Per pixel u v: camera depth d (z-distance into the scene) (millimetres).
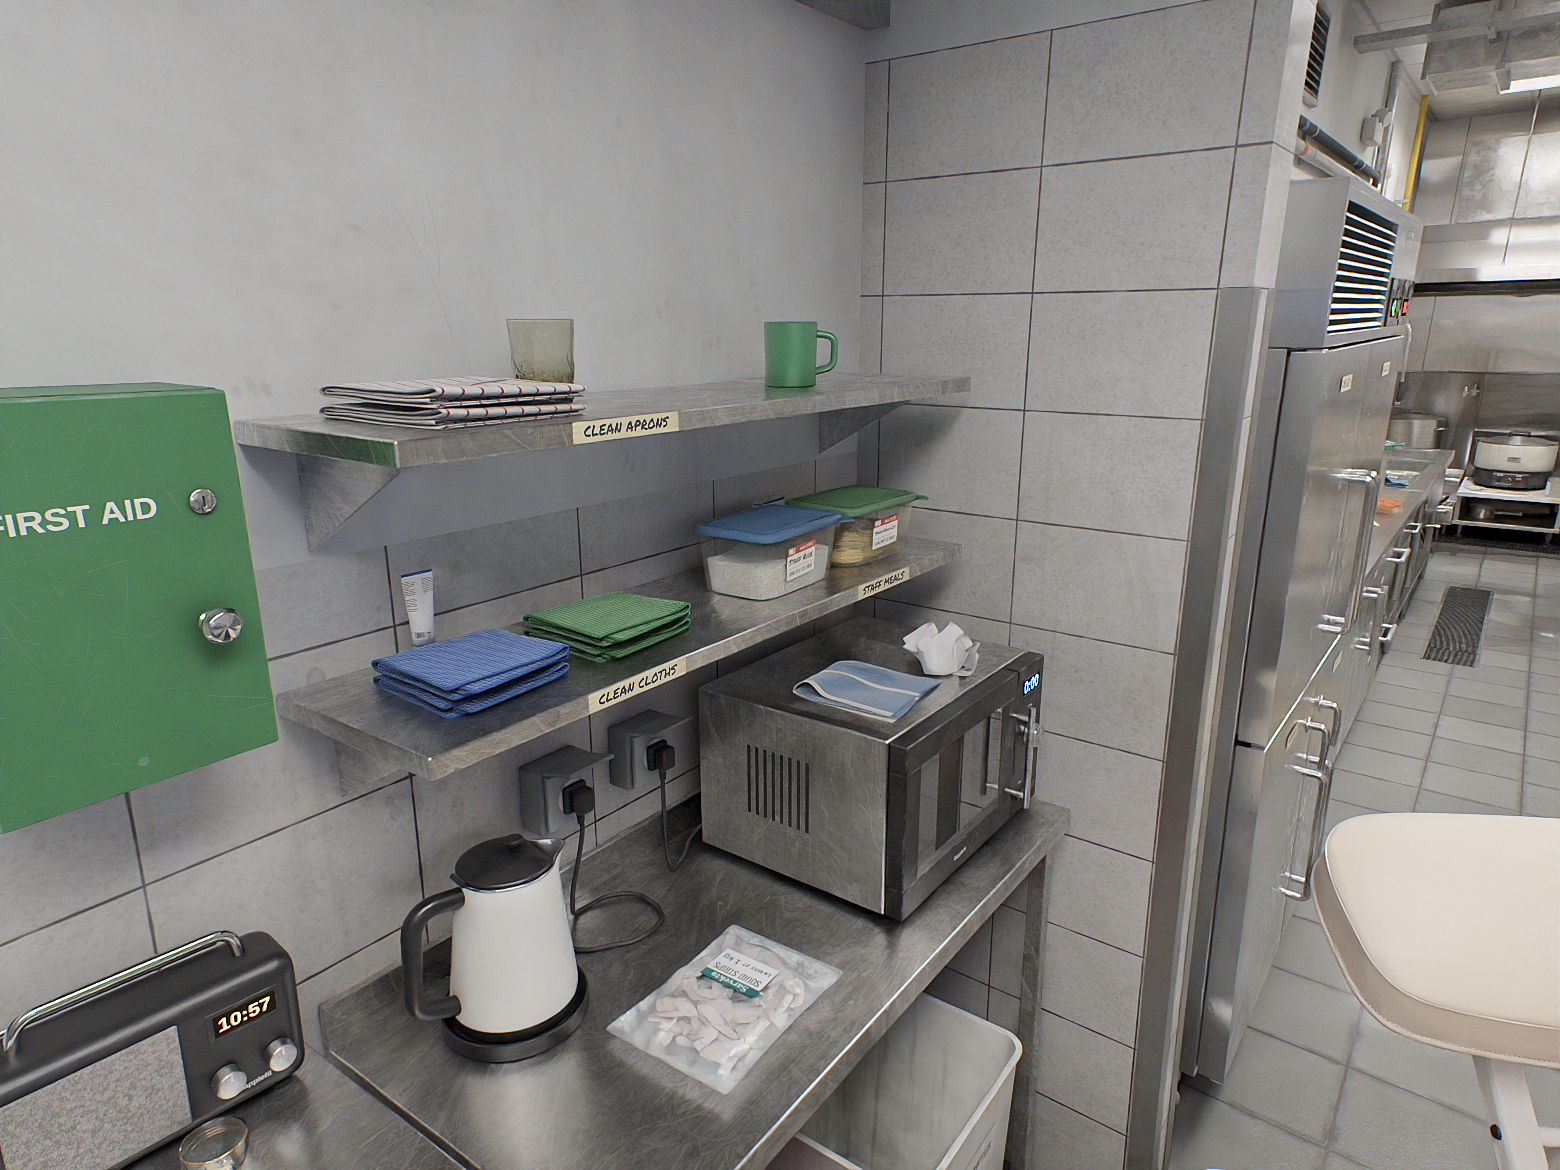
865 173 1847
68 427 794
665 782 1665
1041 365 1725
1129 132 1564
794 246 1718
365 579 1161
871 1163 2116
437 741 972
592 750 1511
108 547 829
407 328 1155
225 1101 995
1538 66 4887
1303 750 2424
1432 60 4961
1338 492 2189
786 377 1476
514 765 1390
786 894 1523
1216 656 1734
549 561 1382
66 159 878
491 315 1243
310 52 1025
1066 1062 2010
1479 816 1663
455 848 1331
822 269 1795
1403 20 5295
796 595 1473
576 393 1060
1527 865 1555
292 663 1107
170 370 965
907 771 1368
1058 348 1701
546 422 1002
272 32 994
